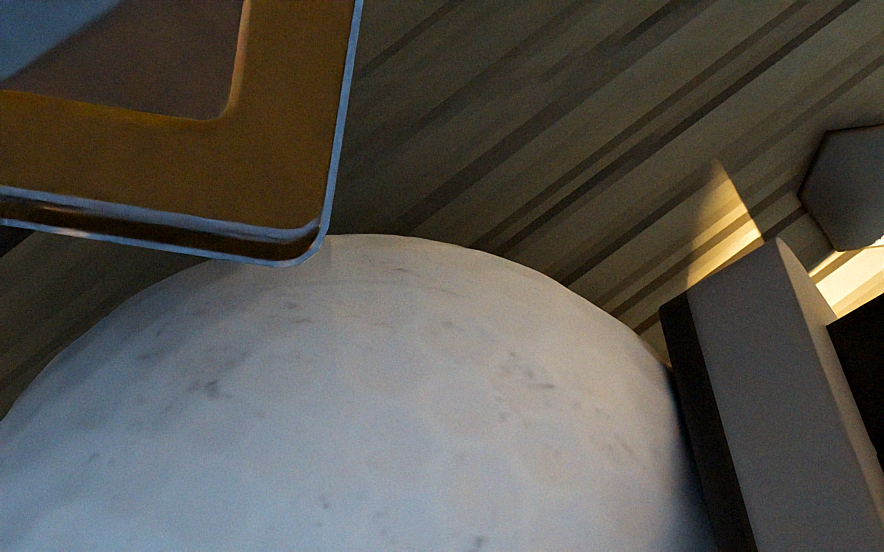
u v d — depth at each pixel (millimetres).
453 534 86
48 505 90
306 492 86
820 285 123
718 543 86
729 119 120
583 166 121
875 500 83
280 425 88
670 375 100
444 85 120
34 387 99
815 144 121
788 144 121
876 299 100
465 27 119
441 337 92
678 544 91
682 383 97
